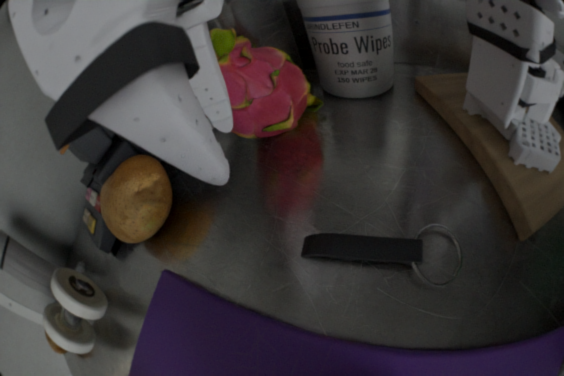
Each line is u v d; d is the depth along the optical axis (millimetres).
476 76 71
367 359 63
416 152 127
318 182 139
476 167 103
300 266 110
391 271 93
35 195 157
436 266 84
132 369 79
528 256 56
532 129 64
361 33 123
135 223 125
